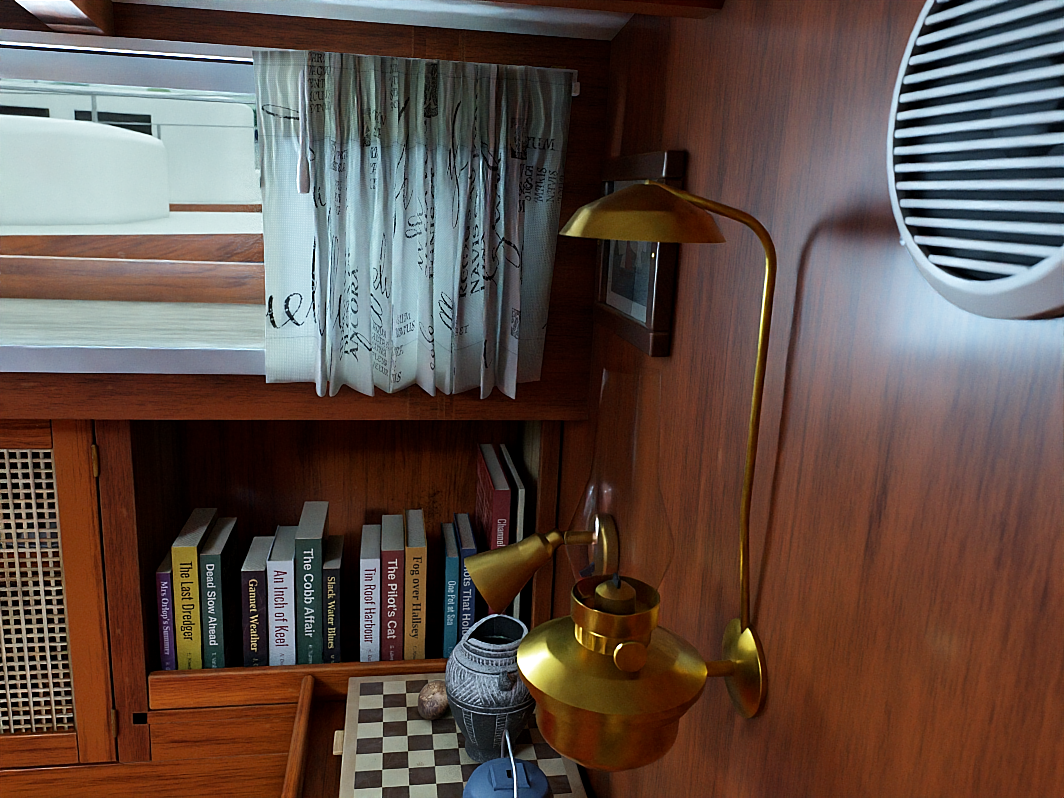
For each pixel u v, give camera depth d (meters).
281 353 0.855
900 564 0.371
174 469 1.254
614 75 0.849
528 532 1.250
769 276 0.469
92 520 1.009
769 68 0.502
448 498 1.370
